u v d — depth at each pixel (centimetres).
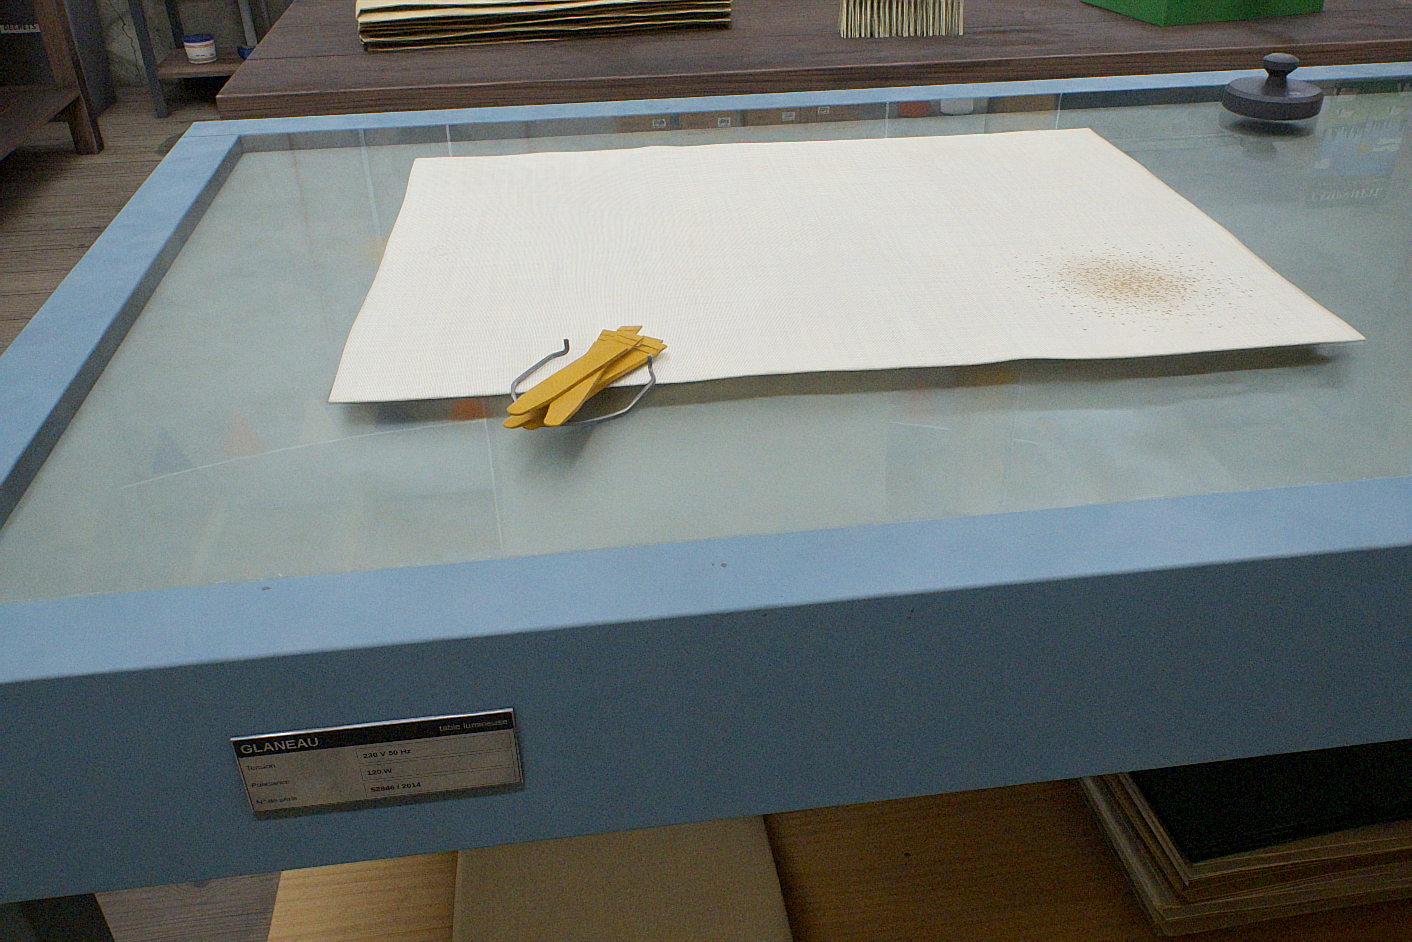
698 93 133.6
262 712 50.9
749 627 52.1
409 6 144.3
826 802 58.7
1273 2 152.7
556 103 132.0
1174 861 108.7
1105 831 122.0
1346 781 110.3
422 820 55.5
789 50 141.1
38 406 68.0
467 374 70.5
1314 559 54.6
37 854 53.3
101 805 52.3
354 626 50.8
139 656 49.3
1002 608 53.6
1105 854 119.9
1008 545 55.2
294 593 52.8
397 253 87.0
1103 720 58.3
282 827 54.5
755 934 110.6
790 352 72.3
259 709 50.8
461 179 101.6
